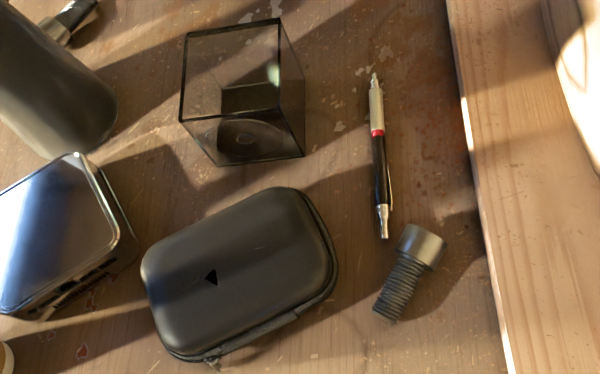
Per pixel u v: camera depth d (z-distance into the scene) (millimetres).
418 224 451
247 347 446
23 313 471
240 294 415
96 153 553
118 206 515
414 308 427
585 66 420
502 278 406
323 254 416
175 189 517
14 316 471
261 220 434
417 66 507
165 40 589
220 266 427
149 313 476
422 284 433
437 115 484
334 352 429
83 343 480
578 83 425
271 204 437
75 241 478
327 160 492
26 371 482
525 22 480
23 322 500
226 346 420
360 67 521
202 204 504
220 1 592
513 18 485
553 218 414
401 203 461
